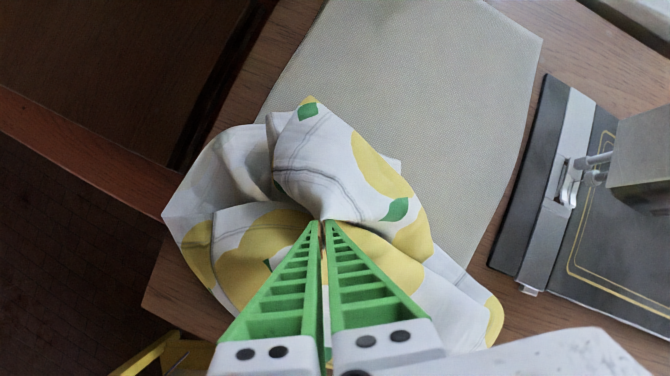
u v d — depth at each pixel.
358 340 0.076
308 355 0.074
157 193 0.574
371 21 0.310
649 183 0.166
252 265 0.218
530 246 0.289
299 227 0.238
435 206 0.298
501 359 0.058
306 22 0.309
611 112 0.312
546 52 0.314
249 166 0.288
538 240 0.290
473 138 0.303
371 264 0.122
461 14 0.314
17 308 0.992
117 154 0.577
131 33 0.463
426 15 0.312
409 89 0.306
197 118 0.561
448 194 0.299
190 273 0.288
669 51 0.366
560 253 0.290
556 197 0.302
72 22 0.463
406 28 0.311
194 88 0.458
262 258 0.214
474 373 0.056
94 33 0.462
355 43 0.308
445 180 0.300
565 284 0.287
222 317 0.286
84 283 1.012
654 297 0.288
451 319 0.262
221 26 0.466
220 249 0.244
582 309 0.294
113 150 0.577
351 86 0.304
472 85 0.308
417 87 0.306
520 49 0.313
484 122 0.305
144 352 0.775
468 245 0.296
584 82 0.313
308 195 0.207
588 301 0.286
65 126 0.578
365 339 0.076
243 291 0.232
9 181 1.030
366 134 0.301
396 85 0.305
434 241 0.295
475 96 0.307
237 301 0.242
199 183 0.293
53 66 0.456
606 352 0.052
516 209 0.292
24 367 0.974
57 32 0.461
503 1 0.318
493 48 0.312
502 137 0.304
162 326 1.010
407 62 0.308
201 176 0.293
